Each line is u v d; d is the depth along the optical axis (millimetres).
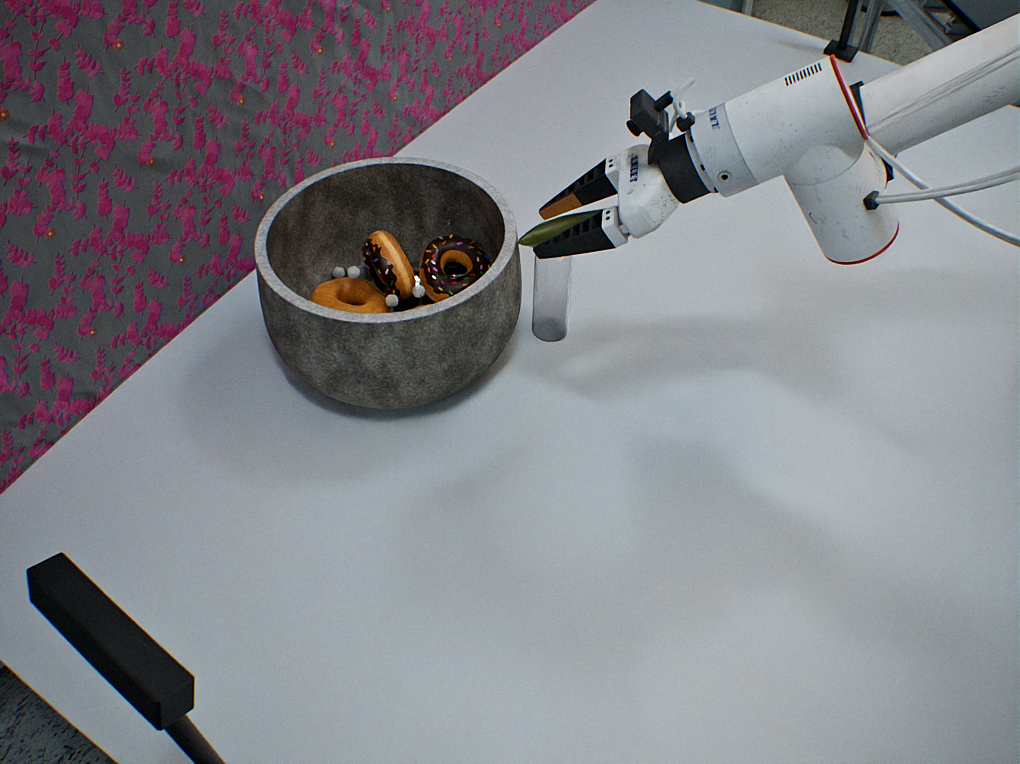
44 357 965
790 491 1017
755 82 1647
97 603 465
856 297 1245
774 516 994
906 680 859
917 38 3413
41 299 929
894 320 1216
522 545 962
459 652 875
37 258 902
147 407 1074
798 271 1278
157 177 1013
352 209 1168
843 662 873
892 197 738
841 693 850
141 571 920
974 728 821
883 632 896
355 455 1036
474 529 973
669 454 1050
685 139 777
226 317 1183
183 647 864
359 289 1146
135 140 959
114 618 460
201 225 1115
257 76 1090
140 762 780
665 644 887
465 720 828
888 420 1093
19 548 929
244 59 1056
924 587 932
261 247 1007
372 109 1338
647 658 876
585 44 1722
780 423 1085
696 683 858
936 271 1292
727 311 1216
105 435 1042
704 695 850
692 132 761
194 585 913
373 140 1375
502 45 1600
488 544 961
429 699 841
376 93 1329
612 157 862
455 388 1043
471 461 1035
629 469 1034
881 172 779
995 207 1413
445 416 1079
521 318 1195
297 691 840
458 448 1047
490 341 1026
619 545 965
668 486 1019
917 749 809
